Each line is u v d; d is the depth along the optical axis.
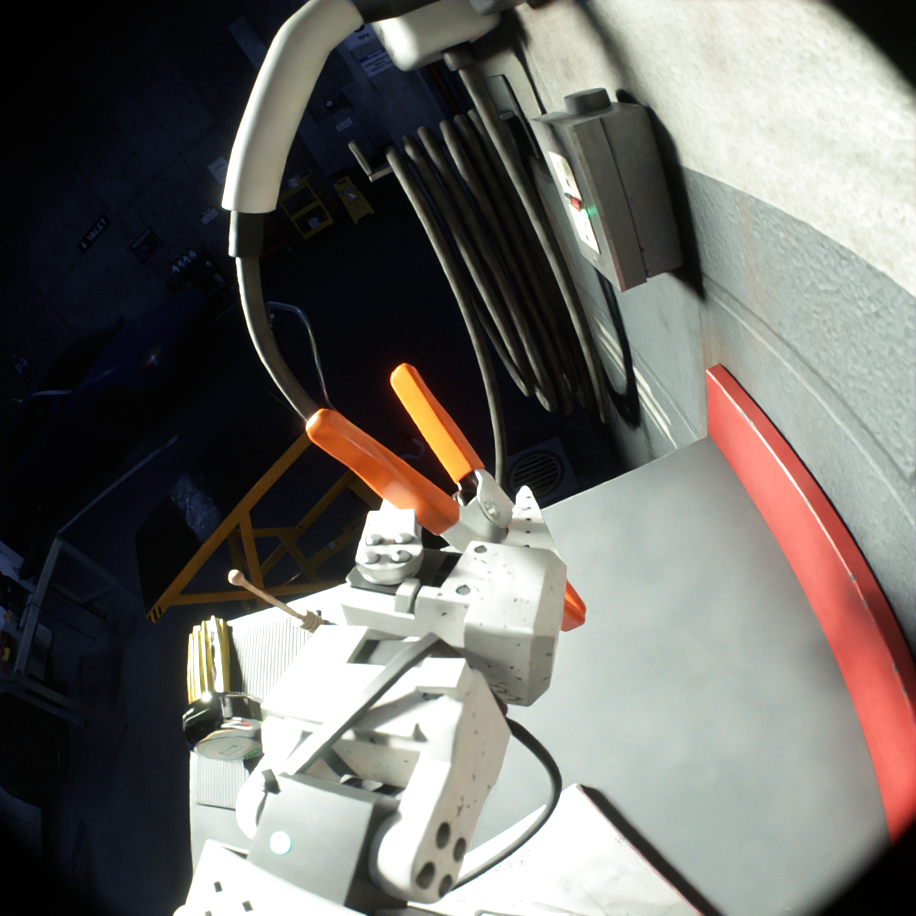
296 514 1.971
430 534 1.566
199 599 1.095
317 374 1.105
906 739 0.101
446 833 0.068
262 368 3.319
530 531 0.165
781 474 0.224
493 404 0.638
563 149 0.224
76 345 4.486
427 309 2.639
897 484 0.126
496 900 0.179
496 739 0.096
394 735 0.085
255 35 3.584
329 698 0.100
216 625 0.433
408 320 2.655
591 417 1.439
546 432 1.622
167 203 5.271
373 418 2.160
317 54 0.196
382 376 2.369
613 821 0.198
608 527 0.334
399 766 0.089
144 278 6.026
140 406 3.727
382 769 0.092
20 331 5.795
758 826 0.152
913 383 0.100
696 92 0.141
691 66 0.129
